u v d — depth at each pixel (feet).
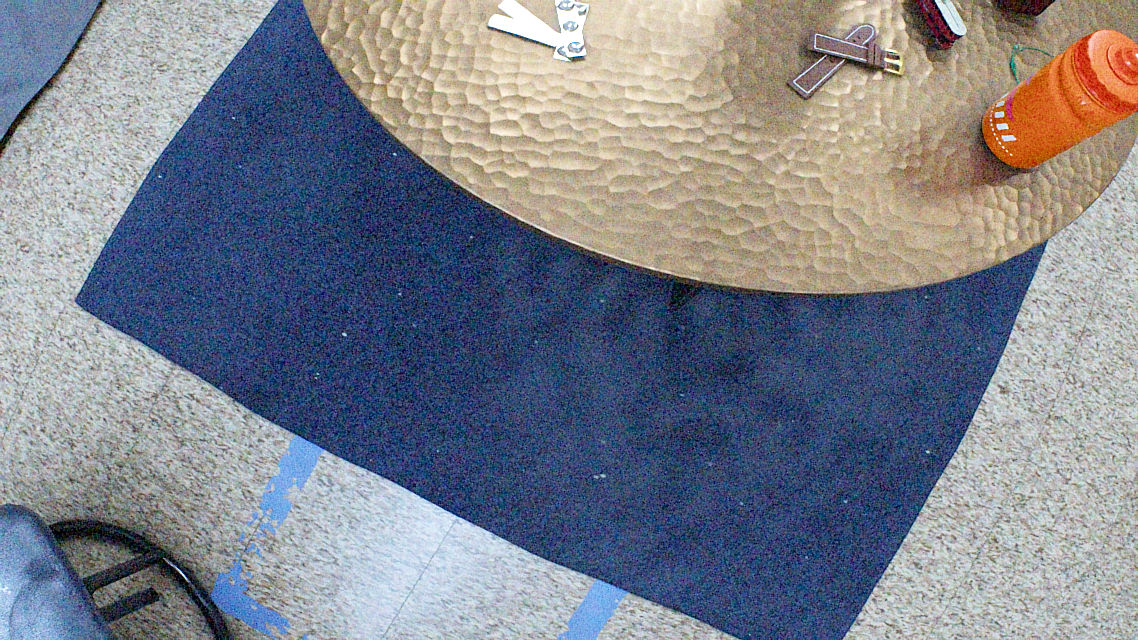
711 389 3.333
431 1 2.065
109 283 3.391
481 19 2.056
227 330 3.362
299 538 3.256
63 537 3.235
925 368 3.345
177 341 3.354
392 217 3.432
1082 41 1.473
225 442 3.313
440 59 2.039
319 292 3.386
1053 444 3.312
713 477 3.281
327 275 3.397
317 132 3.489
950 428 3.307
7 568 2.013
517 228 3.426
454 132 2.009
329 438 3.299
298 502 3.279
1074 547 3.237
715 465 3.288
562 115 2.016
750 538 3.244
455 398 3.326
